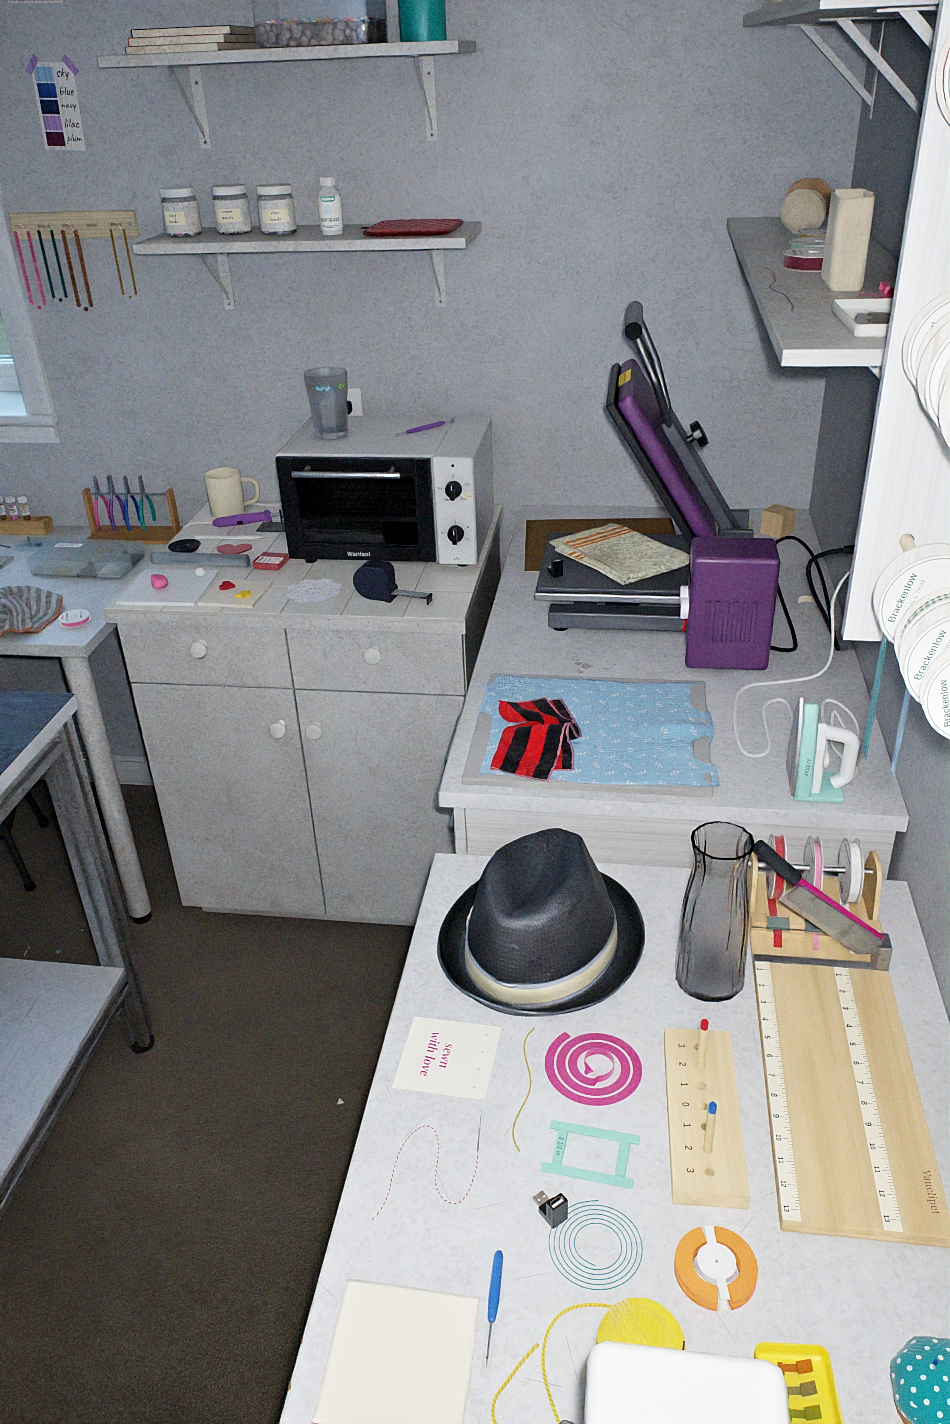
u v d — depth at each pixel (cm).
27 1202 189.1
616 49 194.3
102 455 249.6
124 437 246.5
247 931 246.1
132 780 297.5
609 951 127.9
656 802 144.4
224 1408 158.9
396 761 214.0
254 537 229.5
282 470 204.6
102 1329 169.5
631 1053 117.3
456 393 230.7
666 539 196.0
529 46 196.0
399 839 224.2
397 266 218.9
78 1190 190.7
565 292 217.0
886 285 136.5
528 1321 93.0
